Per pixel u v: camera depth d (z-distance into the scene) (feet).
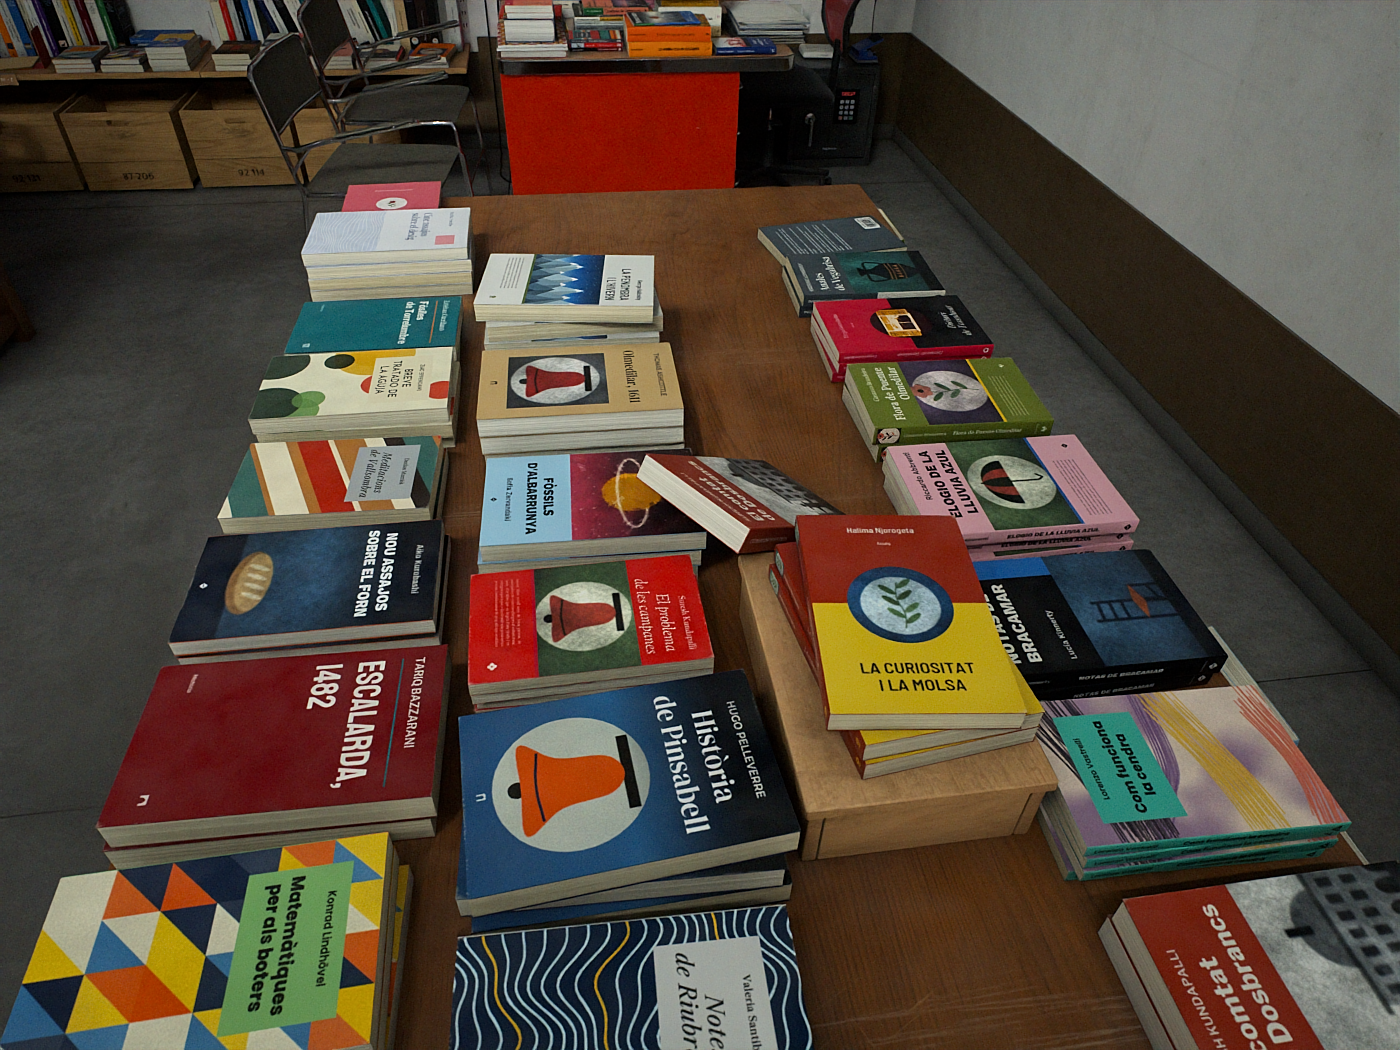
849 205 5.529
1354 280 6.624
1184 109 8.259
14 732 5.976
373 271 4.403
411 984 2.055
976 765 2.237
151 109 13.301
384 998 1.934
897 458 3.312
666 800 2.142
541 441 3.301
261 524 3.061
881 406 3.588
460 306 4.166
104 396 8.940
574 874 1.996
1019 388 3.711
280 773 2.251
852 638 2.291
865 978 2.088
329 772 2.256
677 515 2.981
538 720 2.308
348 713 2.394
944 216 12.804
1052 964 2.122
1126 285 9.243
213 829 2.194
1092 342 9.883
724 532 2.678
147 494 7.831
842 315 4.163
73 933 1.926
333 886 2.018
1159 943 1.990
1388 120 6.258
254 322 10.103
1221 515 7.958
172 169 12.637
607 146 10.075
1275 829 2.224
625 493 3.063
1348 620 6.833
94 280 10.763
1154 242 8.756
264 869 2.044
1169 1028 1.927
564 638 2.559
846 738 2.255
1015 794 2.212
